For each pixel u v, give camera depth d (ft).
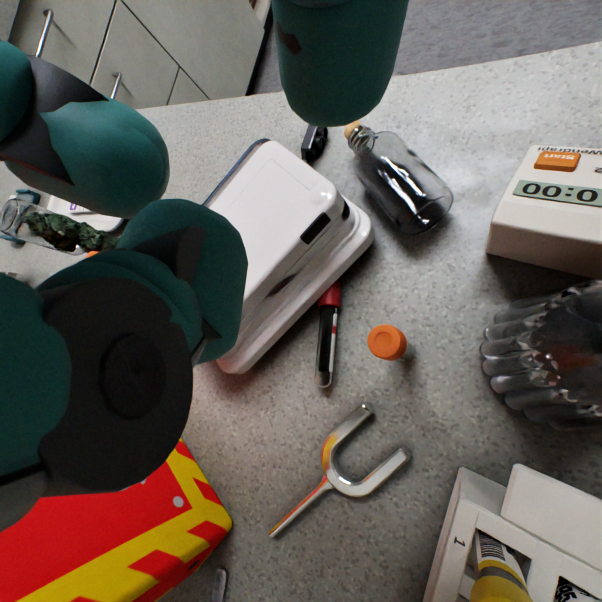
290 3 0.188
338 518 0.728
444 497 0.644
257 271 0.699
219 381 0.952
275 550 0.779
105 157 0.226
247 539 0.817
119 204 0.250
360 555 0.693
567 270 0.605
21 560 0.532
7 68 0.206
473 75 0.782
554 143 0.677
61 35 3.026
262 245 0.711
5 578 0.507
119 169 0.232
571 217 0.499
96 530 0.626
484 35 3.815
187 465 0.897
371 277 0.802
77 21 3.104
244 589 0.796
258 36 4.992
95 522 0.636
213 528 0.787
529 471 0.440
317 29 0.191
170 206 0.201
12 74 0.207
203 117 1.225
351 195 0.871
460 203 0.738
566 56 0.701
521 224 0.530
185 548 0.705
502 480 0.609
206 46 4.273
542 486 0.430
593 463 0.560
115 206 0.250
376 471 0.680
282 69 0.235
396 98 0.865
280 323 0.789
